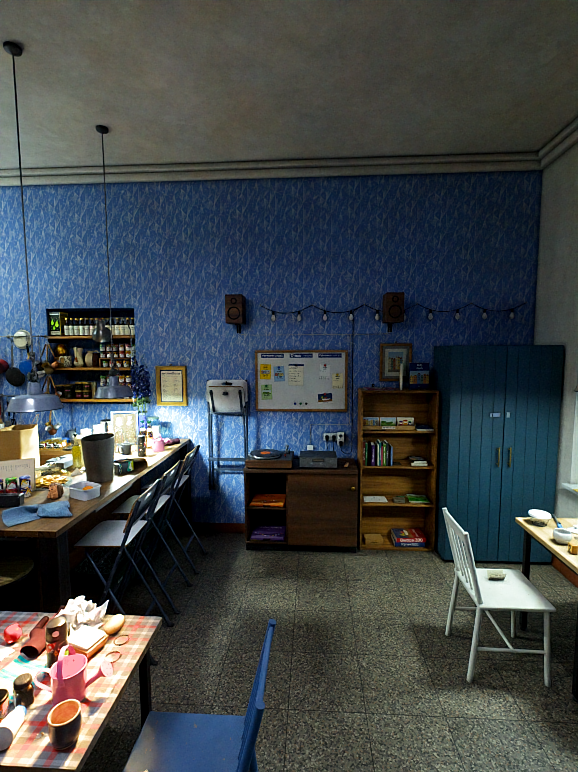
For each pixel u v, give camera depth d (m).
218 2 1.998
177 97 2.739
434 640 2.555
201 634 2.618
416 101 2.793
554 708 2.064
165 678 2.265
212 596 3.026
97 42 2.252
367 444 3.662
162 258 3.873
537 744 1.875
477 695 2.144
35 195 3.888
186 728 1.479
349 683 2.225
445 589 3.103
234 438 3.999
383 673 2.294
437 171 3.612
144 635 1.549
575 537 2.325
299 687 2.200
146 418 4.033
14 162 3.659
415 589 3.105
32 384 2.434
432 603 2.931
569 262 3.221
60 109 2.868
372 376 3.861
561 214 3.326
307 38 2.229
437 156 3.549
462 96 2.740
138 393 3.859
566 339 3.258
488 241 3.684
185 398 3.954
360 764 1.788
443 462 3.517
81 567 2.968
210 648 2.493
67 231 3.903
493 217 3.662
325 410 3.898
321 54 2.349
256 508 3.657
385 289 3.778
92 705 1.242
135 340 3.965
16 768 1.061
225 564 3.484
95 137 3.241
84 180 3.794
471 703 2.096
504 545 3.438
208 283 3.870
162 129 3.129
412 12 2.061
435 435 3.608
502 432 3.349
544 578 3.249
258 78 2.552
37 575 2.570
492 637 2.580
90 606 1.664
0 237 3.947
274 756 1.825
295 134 3.209
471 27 2.158
